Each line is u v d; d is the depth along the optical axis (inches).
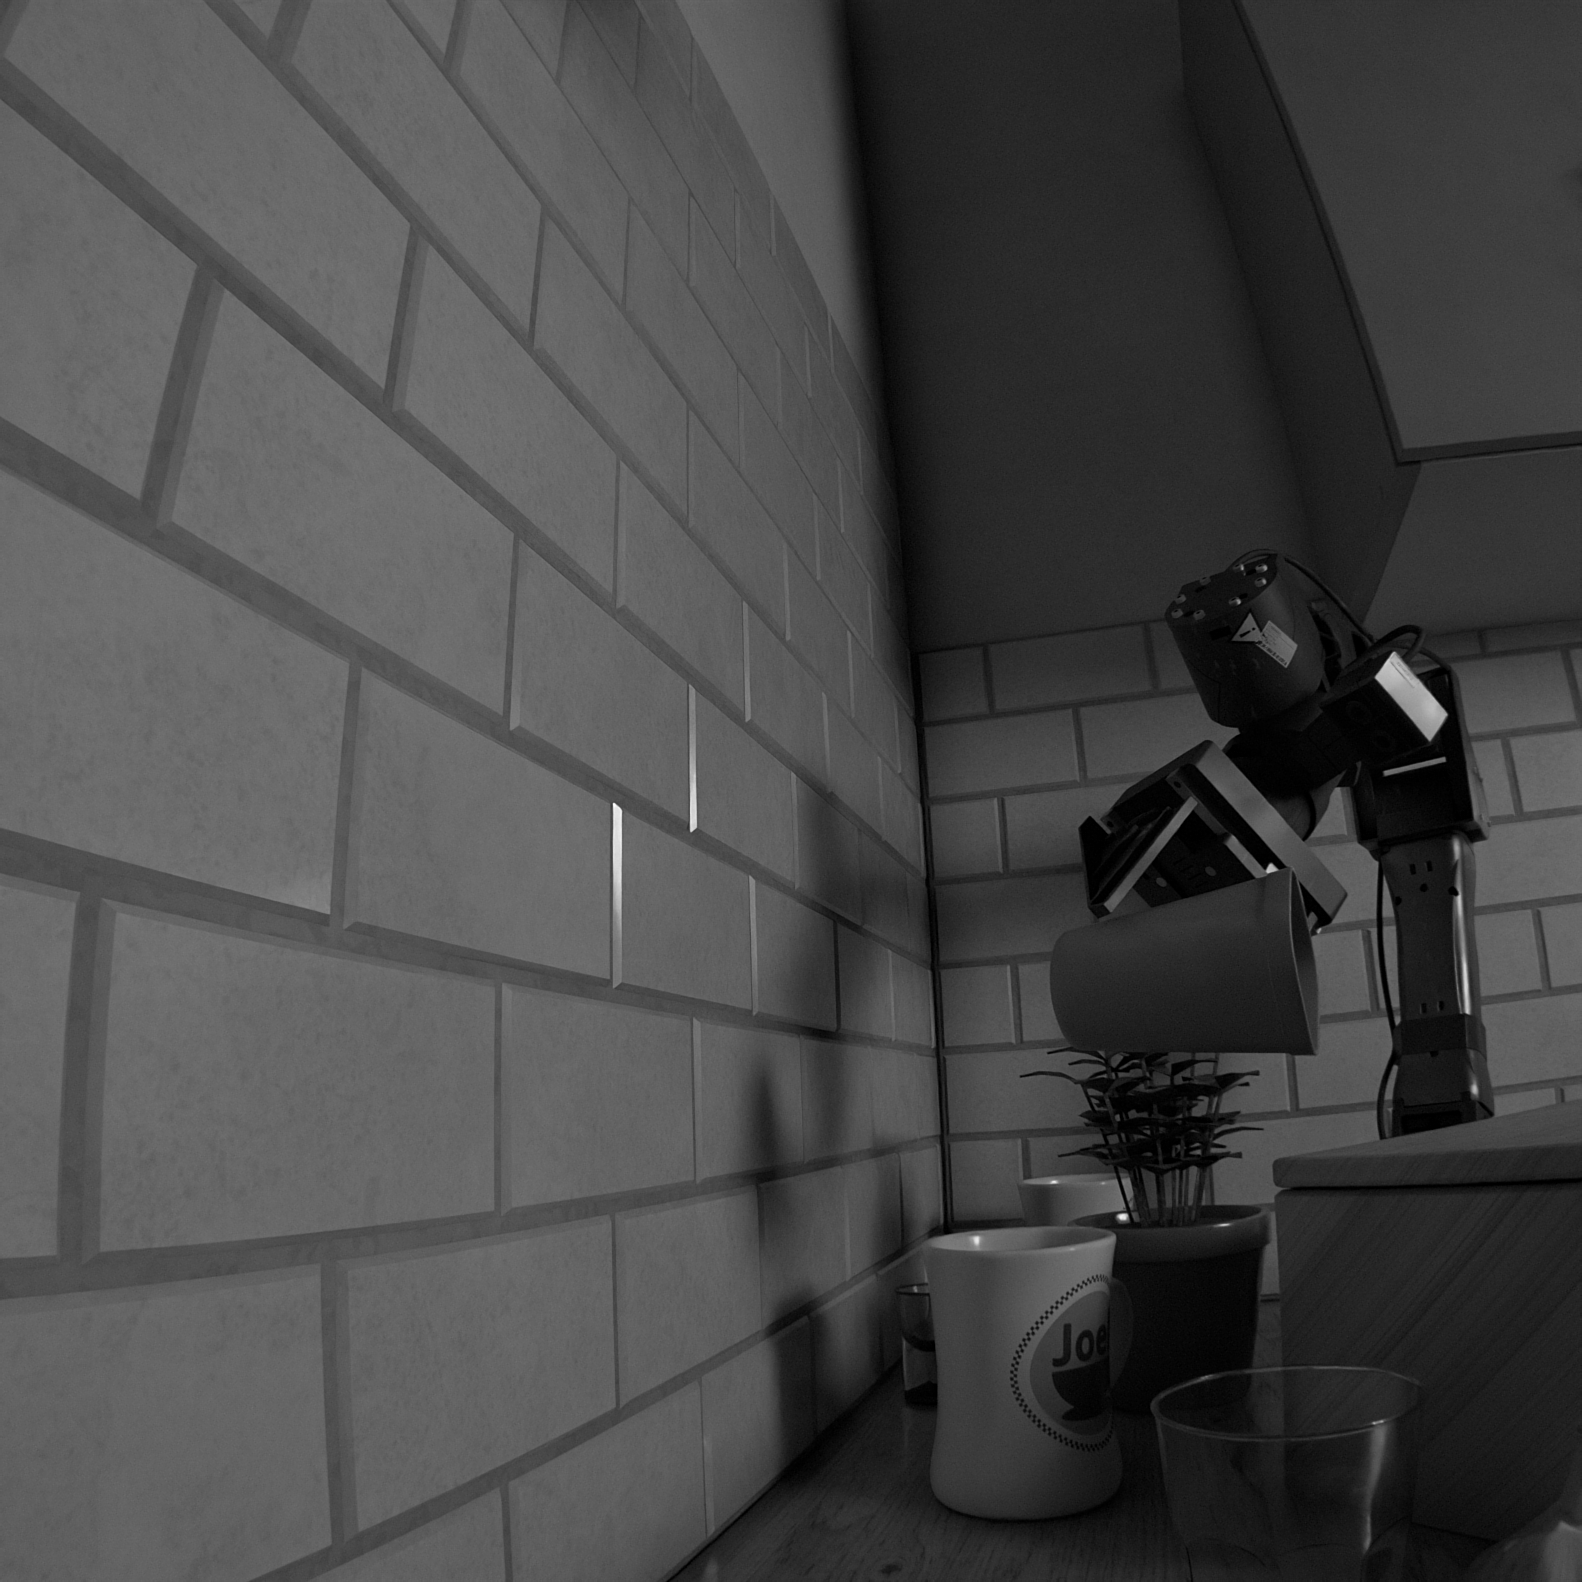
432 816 12.20
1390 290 26.25
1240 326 41.70
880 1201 28.62
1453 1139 17.02
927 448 44.59
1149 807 20.60
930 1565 15.15
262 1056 9.22
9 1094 6.73
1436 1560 12.69
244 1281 8.57
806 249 34.92
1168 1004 16.35
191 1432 7.60
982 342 45.11
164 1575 6.96
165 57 8.70
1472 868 28.82
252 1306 8.56
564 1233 13.63
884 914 32.72
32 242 7.37
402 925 11.44
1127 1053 25.16
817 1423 21.85
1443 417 25.02
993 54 49.30
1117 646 39.88
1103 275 44.19
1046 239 45.50
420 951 11.81
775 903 23.29
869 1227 27.32
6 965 6.88
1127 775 38.65
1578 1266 12.74
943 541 43.31
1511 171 25.91
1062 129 46.83
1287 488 39.50
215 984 8.82
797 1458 20.66
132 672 8.32
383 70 12.21
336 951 10.47
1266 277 37.42
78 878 7.69
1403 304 26.04
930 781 40.78
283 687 10.08
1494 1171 14.20
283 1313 8.88
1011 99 48.18
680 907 18.53
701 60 25.42
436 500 12.89
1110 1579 13.96
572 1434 13.13
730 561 23.12
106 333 8.15
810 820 26.50
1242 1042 16.09
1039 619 41.29
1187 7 38.75
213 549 9.35
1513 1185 13.96
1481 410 24.74
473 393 13.90
